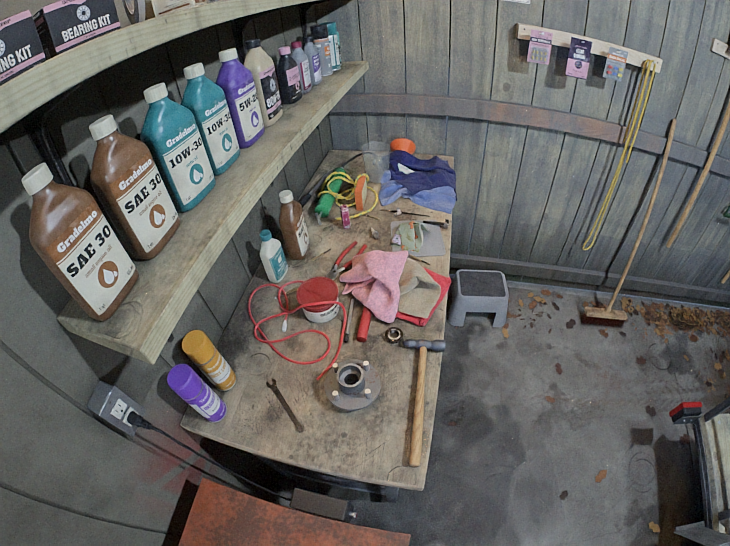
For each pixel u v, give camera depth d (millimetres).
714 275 1628
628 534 1031
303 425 748
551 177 1562
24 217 340
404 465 677
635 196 1475
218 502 644
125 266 426
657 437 1328
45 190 284
